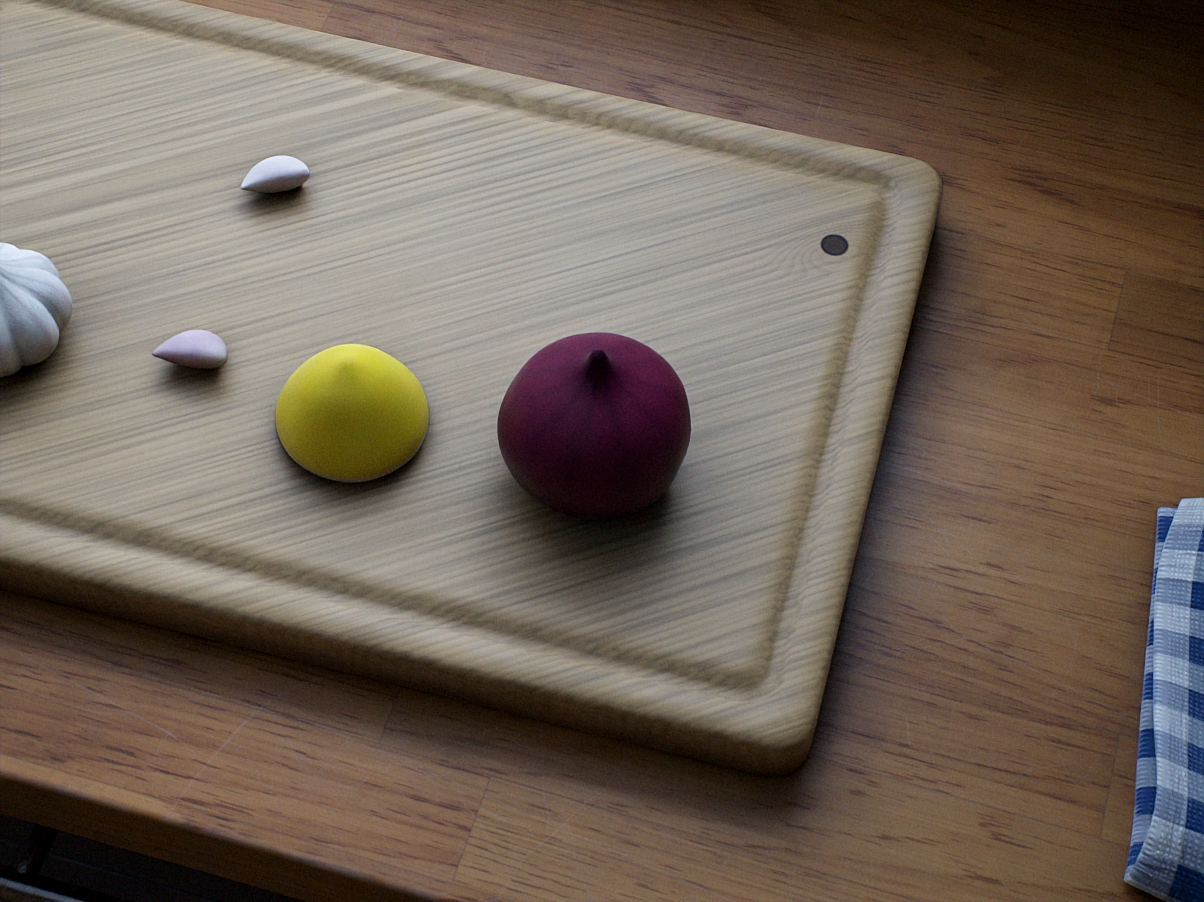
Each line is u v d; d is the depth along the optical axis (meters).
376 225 0.921
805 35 1.019
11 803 0.832
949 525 0.878
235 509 0.845
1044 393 0.914
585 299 0.903
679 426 0.822
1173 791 0.791
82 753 0.818
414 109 0.956
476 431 0.867
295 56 0.974
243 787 0.812
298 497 0.849
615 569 0.834
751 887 0.795
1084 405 0.911
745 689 0.812
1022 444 0.900
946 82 1.005
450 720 0.828
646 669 0.816
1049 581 0.866
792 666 0.814
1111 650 0.850
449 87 0.966
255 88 0.960
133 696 0.831
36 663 0.838
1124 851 0.806
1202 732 0.814
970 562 0.869
